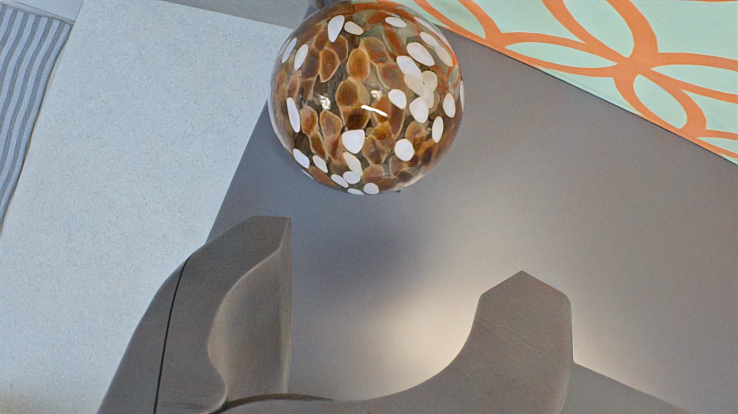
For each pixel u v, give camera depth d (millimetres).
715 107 272
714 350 339
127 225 1110
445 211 344
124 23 1107
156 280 1110
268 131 346
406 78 248
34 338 1119
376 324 346
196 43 1103
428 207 344
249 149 347
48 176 1115
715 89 252
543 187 342
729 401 339
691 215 339
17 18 1116
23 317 1120
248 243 158
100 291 1114
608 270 341
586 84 329
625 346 341
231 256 150
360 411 107
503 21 293
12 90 1122
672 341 340
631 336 341
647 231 340
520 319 139
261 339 160
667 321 340
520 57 336
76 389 1117
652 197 340
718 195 338
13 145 1120
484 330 131
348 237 346
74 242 1114
